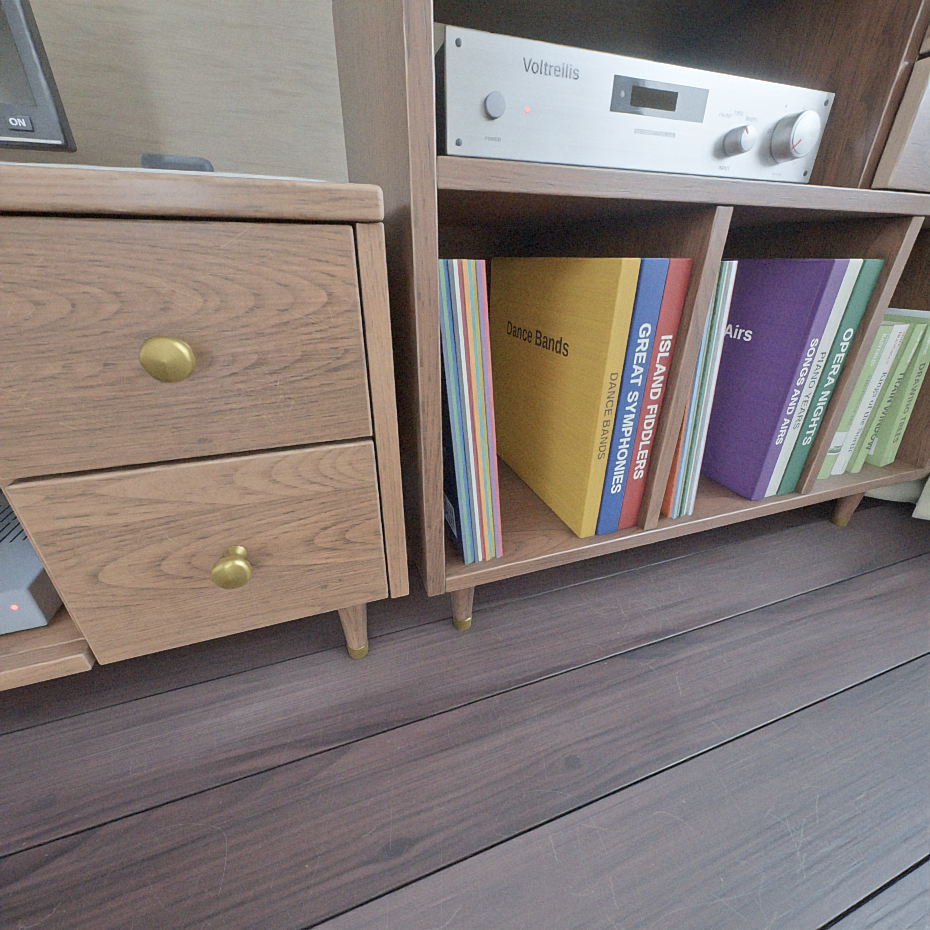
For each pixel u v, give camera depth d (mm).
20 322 259
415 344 350
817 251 565
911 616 600
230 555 358
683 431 513
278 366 317
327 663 526
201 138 588
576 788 404
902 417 673
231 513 352
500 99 337
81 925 320
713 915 326
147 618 366
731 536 770
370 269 311
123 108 551
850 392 565
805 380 540
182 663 525
